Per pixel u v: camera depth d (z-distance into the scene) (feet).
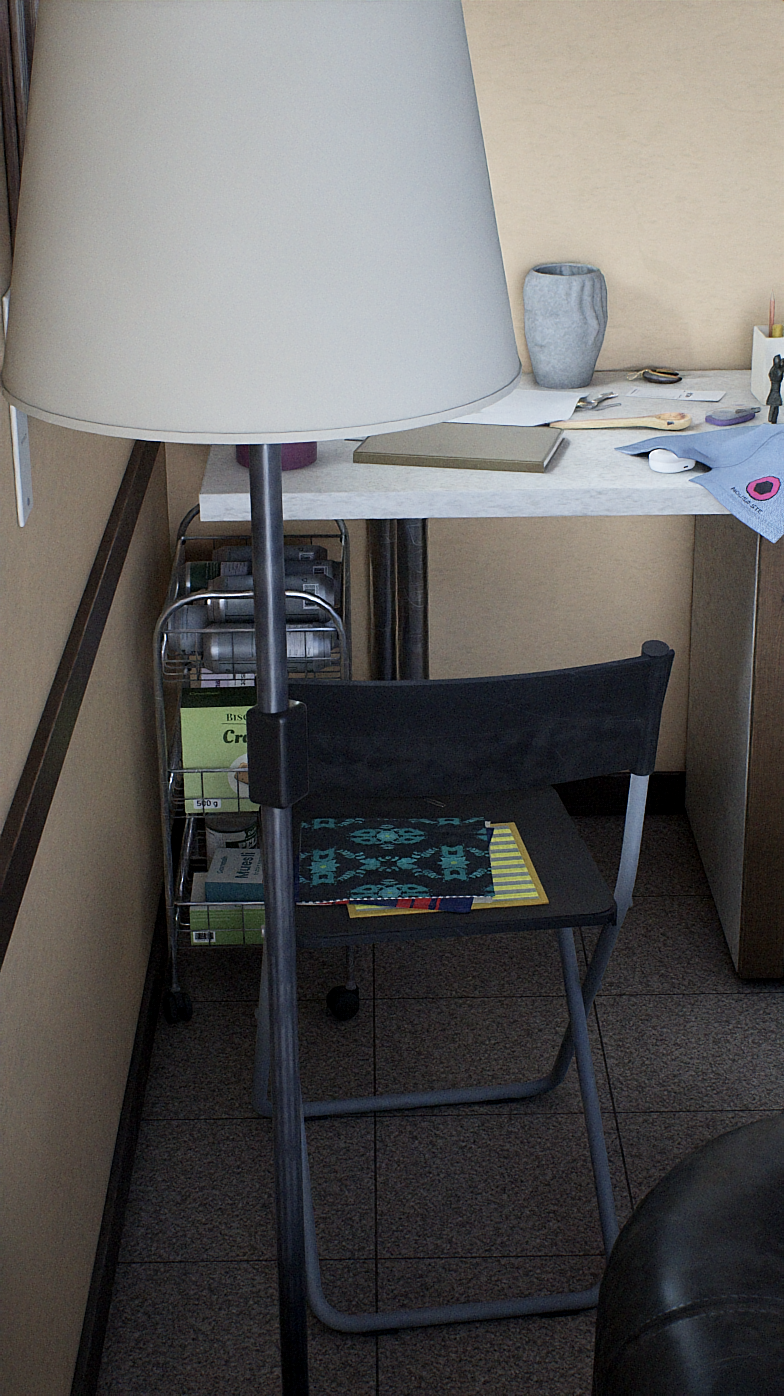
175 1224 9.143
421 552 10.873
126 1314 8.609
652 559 12.177
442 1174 9.450
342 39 4.248
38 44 4.488
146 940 10.591
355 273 4.339
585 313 11.232
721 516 11.132
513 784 7.842
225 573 10.879
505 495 9.835
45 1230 7.297
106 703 9.160
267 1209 9.232
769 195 11.480
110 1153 9.068
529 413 10.975
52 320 4.482
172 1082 10.139
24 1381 6.825
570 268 11.484
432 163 4.412
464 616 12.282
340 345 4.355
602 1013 10.663
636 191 11.465
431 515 9.864
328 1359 8.352
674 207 11.496
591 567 12.189
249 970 11.083
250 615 10.137
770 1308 5.110
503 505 9.851
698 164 11.419
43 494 7.495
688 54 11.223
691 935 11.368
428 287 4.435
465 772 7.769
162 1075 10.194
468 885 8.482
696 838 12.173
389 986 10.922
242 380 4.338
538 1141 9.671
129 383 4.389
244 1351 8.399
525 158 11.398
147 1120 9.854
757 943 10.741
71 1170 7.927
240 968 11.102
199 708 10.213
